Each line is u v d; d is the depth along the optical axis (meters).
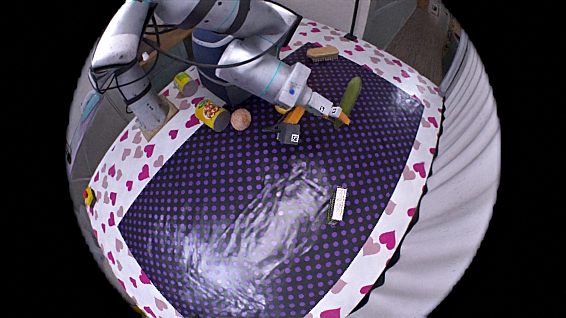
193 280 0.419
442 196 0.389
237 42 0.360
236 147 0.612
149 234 0.475
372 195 0.528
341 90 0.717
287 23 0.395
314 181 0.555
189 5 0.196
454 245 0.218
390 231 0.474
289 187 0.549
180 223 0.499
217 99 0.713
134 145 0.632
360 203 0.519
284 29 0.402
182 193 0.543
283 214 0.514
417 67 2.159
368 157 0.585
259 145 0.613
